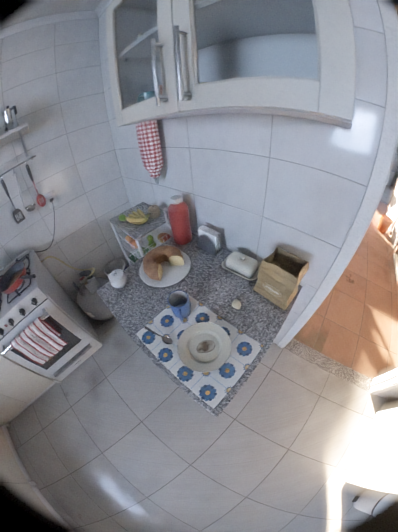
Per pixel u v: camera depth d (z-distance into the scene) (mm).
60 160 893
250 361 533
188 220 942
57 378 878
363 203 414
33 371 697
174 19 163
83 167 1062
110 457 565
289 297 621
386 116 225
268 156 556
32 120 575
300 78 169
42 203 912
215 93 267
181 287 792
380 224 2239
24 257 861
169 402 952
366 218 429
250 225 798
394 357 891
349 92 136
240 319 661
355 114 290
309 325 1325
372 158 330
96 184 1214
